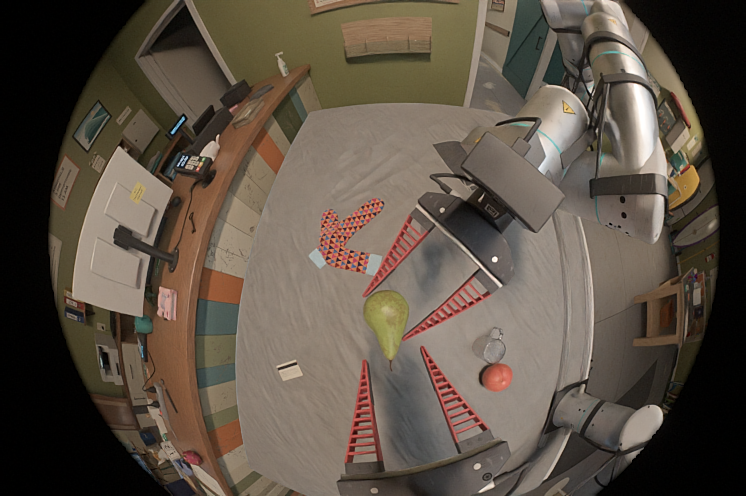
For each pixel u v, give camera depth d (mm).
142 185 281
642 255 889
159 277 424
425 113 780
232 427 357
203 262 459
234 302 619
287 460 290
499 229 177
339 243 556
